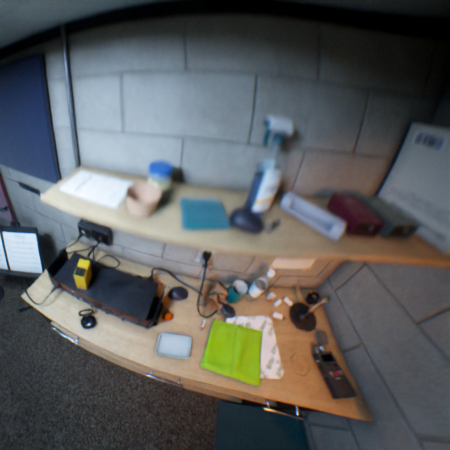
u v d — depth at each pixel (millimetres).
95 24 516
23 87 733
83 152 714
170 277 647
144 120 546
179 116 486
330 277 226
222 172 458
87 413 319
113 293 550
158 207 441
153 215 415
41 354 713
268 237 251
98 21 507
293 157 322
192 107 458
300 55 248
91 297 539
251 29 306
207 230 331
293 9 213
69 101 645
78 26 547
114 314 498
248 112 376
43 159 808
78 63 602
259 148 380
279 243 224
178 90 465
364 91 145
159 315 479
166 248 649
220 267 533
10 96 800
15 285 1332
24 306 1124
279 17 249
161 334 397
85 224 806
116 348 375
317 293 247
